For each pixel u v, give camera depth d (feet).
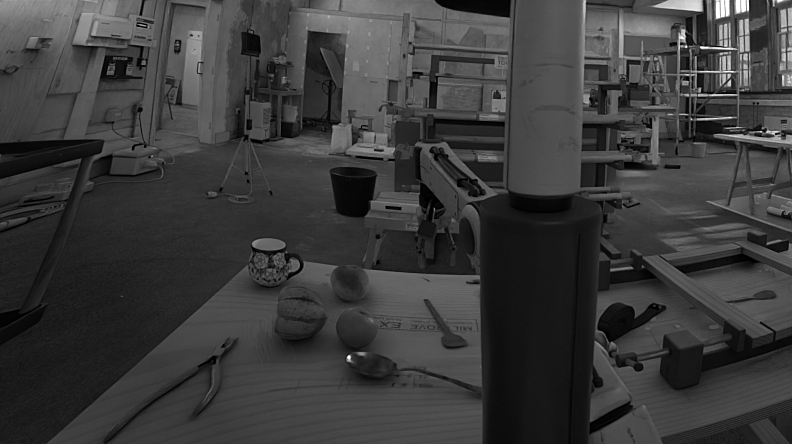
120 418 1.346
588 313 0.520
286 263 2.321
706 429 1.403
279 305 1.727
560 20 0.597
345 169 11.916
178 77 27.145
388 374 1.582
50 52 8.299
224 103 17.434
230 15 18.125
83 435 1.307
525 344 0.478
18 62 7.788
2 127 7.685
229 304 1.954
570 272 0.510
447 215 2.120
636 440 0.756
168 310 4.797
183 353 1.594
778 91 26.315
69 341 4.356
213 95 16.305
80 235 6.617
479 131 11.919
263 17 22.478
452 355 1.905
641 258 3.055
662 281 3.073
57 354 4.203
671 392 1.630
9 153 4.347
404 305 2.417
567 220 0.524
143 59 11.033
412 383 1.605
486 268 0.531
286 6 26.337
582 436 0.478
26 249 6.242
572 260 0.515
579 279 0.516
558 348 0.482
